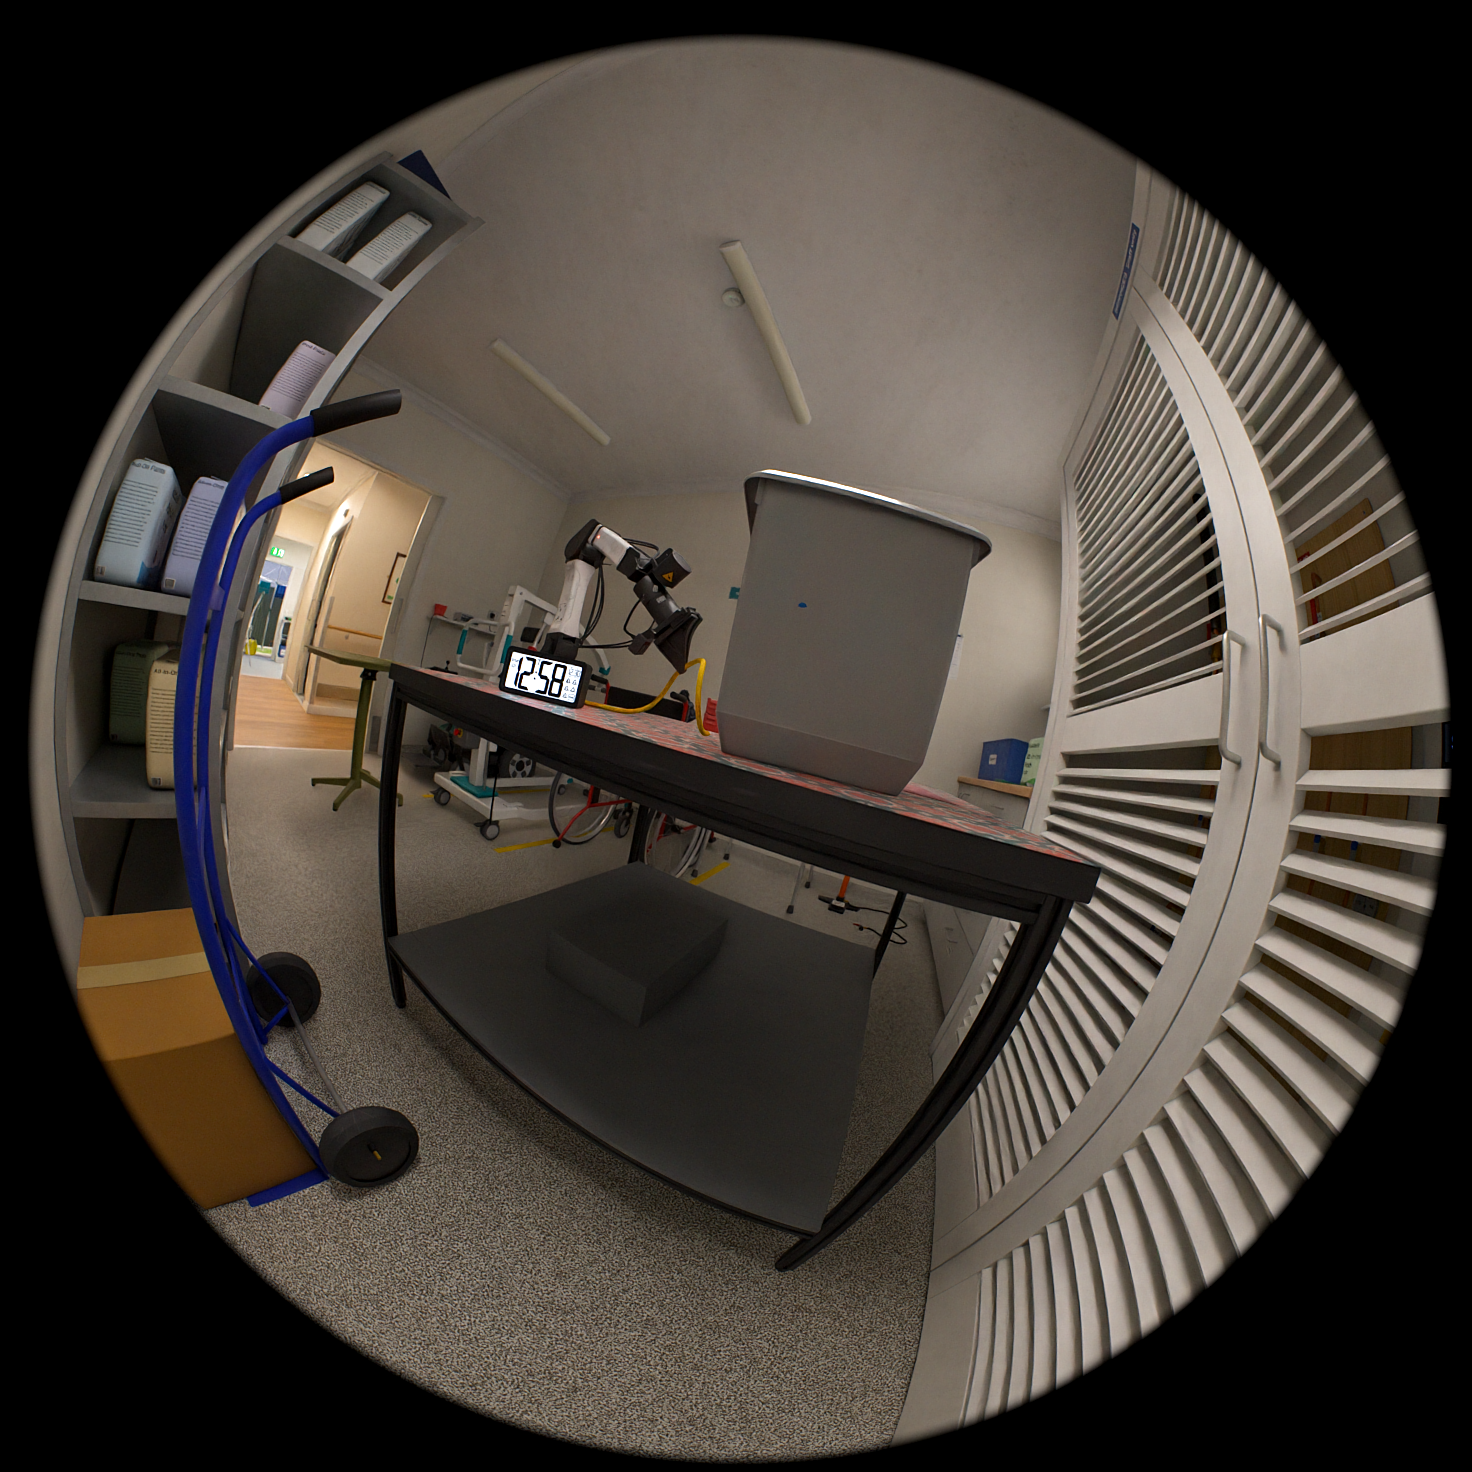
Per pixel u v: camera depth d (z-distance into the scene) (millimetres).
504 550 2968
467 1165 354
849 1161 577
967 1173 413
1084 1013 411
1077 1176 189
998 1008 260
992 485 1872
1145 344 230
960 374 1171
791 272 870
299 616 3408
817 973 1059
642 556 793
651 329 1298
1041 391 1029
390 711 602
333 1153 159
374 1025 543
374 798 1683
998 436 1459
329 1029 444
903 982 1456
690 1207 425
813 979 1023
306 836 1039
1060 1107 325
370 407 192
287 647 3457
